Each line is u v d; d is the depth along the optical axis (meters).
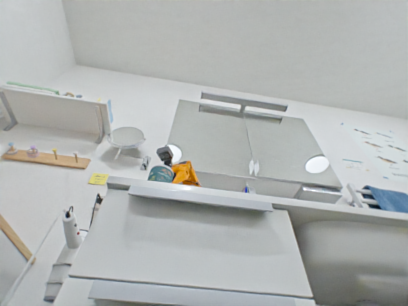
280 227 0.473
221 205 0.453
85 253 0.372
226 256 0.406
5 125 1.260
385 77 2.004
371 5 1.654
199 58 1.945
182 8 1.703
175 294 0.317
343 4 1.656
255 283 0.379
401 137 1.947
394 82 2.032
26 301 0.680
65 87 1.683
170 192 0.454
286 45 1.854
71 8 1.725
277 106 1.526
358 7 1.665
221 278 0.376
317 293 0.576
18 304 0.672
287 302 0.333
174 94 1.880
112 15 1.748
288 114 1.935
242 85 2.096
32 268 0.749
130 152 1.254
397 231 0.544
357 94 2.120
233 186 1.112
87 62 1.997
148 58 1.958
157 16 1.744
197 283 0.364
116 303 0.327
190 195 0.457
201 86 2.091
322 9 1.680
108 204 0.449
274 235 0.456
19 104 1.209
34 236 0.828
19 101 1.196
